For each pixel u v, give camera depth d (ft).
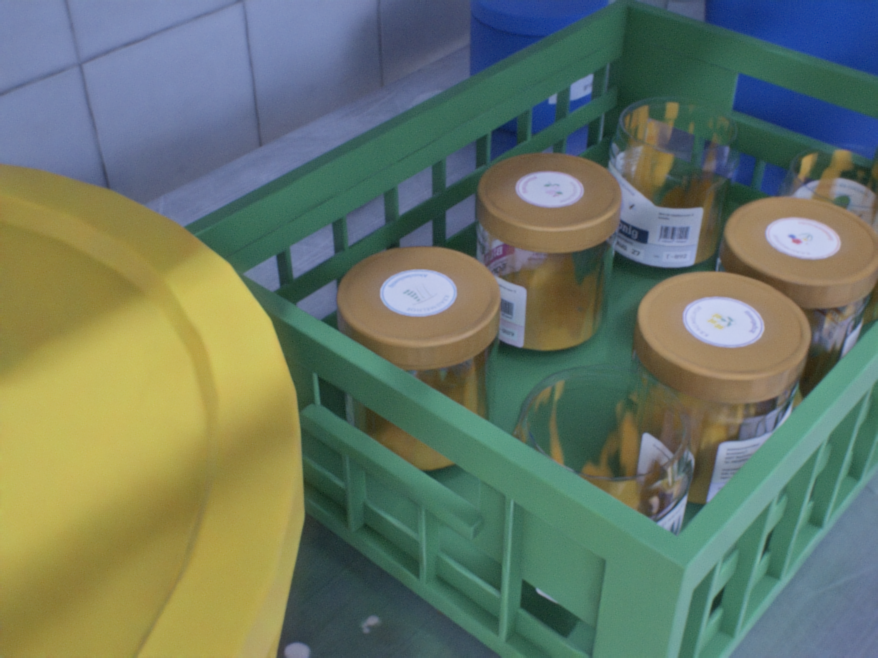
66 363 0.945
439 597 1.671
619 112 2.622
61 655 0.718
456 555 1.766
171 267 1.015
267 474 0.812
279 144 2.893
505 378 2.098
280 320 1.590
